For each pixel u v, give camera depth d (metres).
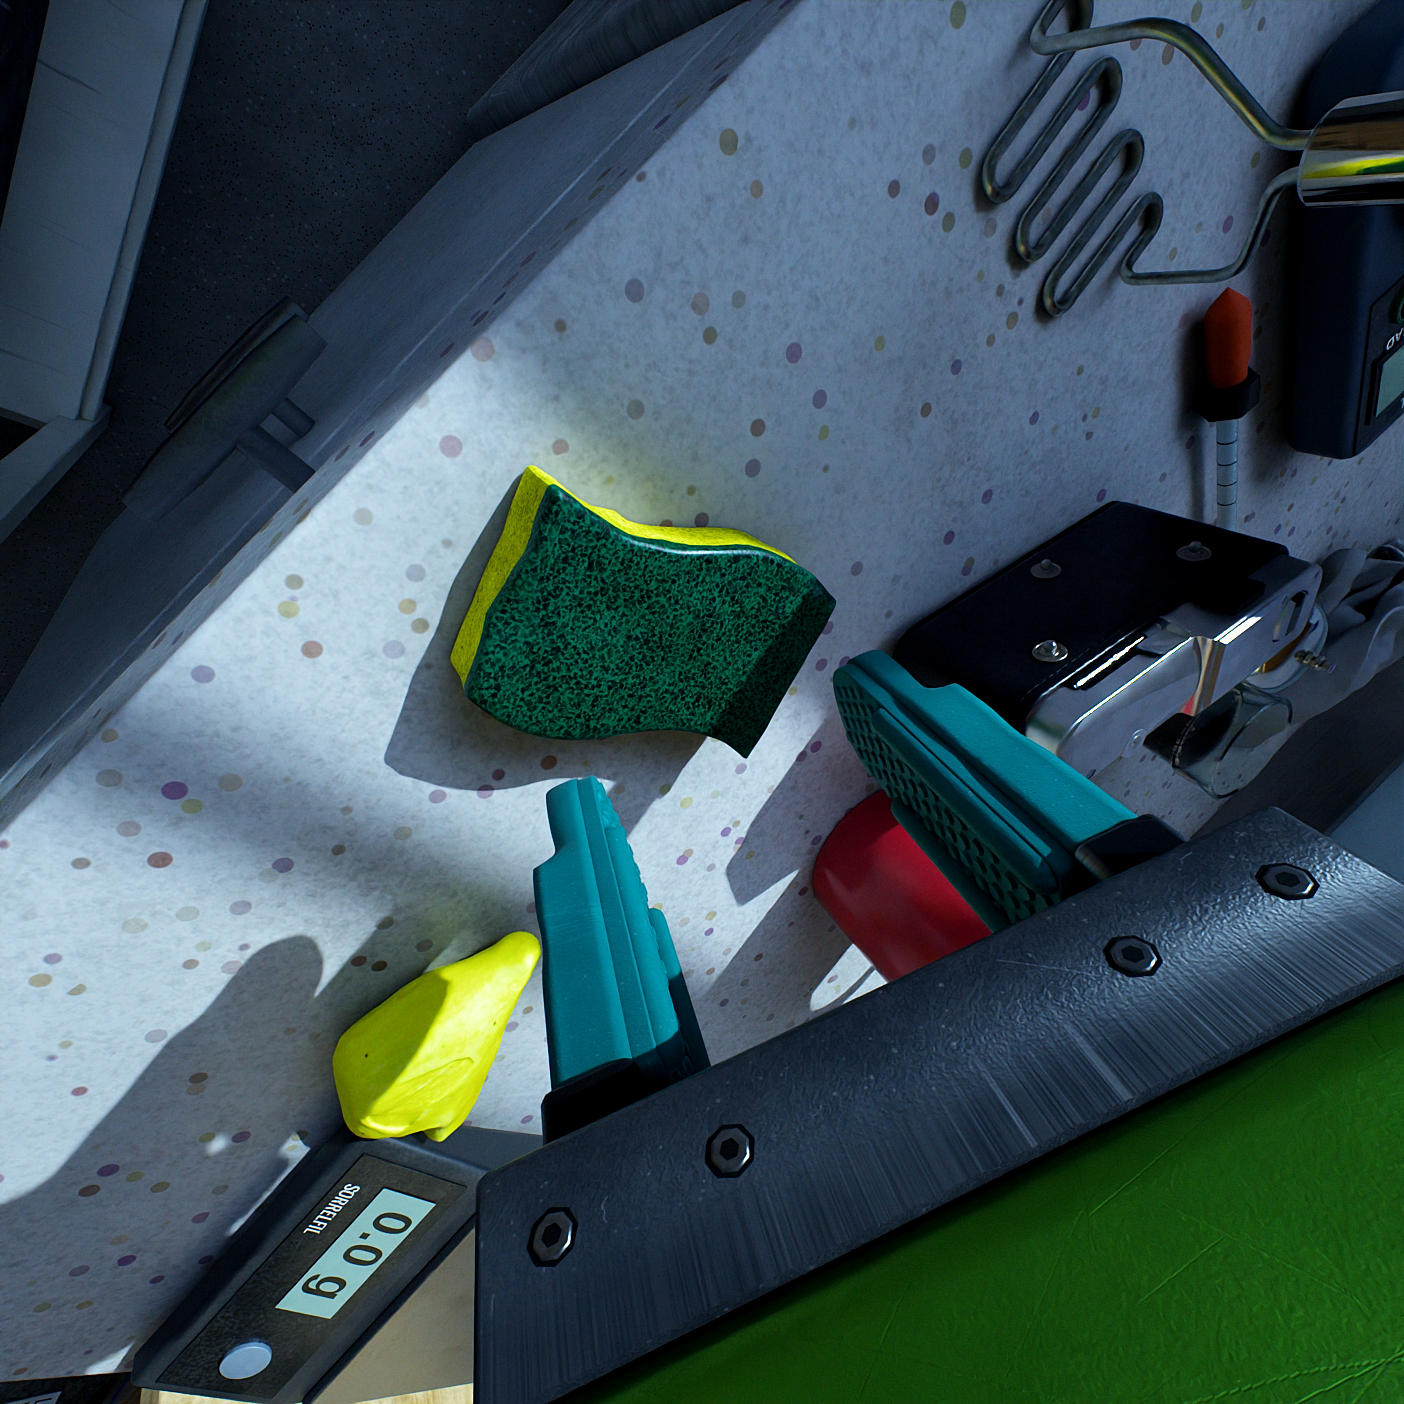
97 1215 0.252
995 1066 0.066
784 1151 0.066
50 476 0.594
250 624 0.186
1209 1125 0.057
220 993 0.233
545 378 0.191
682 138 0.180
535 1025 0.312
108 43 0.616
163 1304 0.287
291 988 0.245
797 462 0.239
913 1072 0.068
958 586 0.305
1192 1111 0.058
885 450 0.254
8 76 0.556
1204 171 0.261
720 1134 0.068
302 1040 0.257
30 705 0.425
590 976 0.102
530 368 0.188
